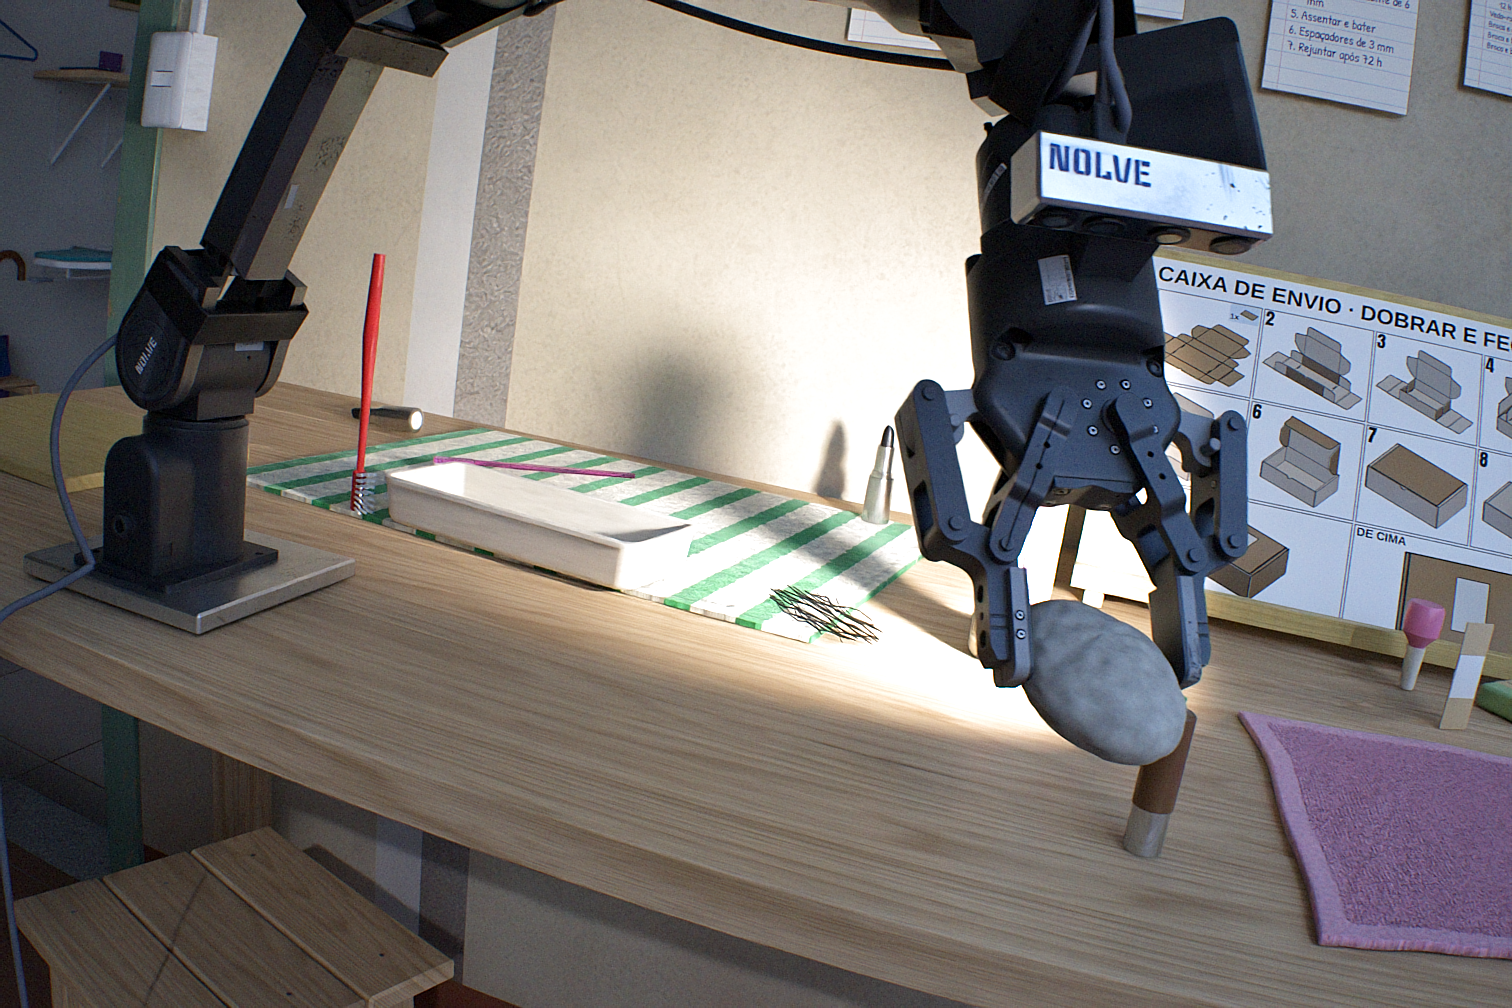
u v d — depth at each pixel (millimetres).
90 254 2813
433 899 1472
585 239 1273
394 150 1330
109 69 2749
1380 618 905
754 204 1211
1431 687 856
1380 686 842
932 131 1146
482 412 1342
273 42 1362
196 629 604
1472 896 507
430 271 1337
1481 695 817
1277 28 1025
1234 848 550
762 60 1186
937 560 428
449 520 840
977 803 567
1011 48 450
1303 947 463
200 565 663
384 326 1367
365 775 521
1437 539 914
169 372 620
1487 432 931
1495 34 960
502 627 707
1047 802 578
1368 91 1007
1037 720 687
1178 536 426
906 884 482
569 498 897
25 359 2942
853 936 459
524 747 554
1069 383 440
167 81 1357
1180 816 580
